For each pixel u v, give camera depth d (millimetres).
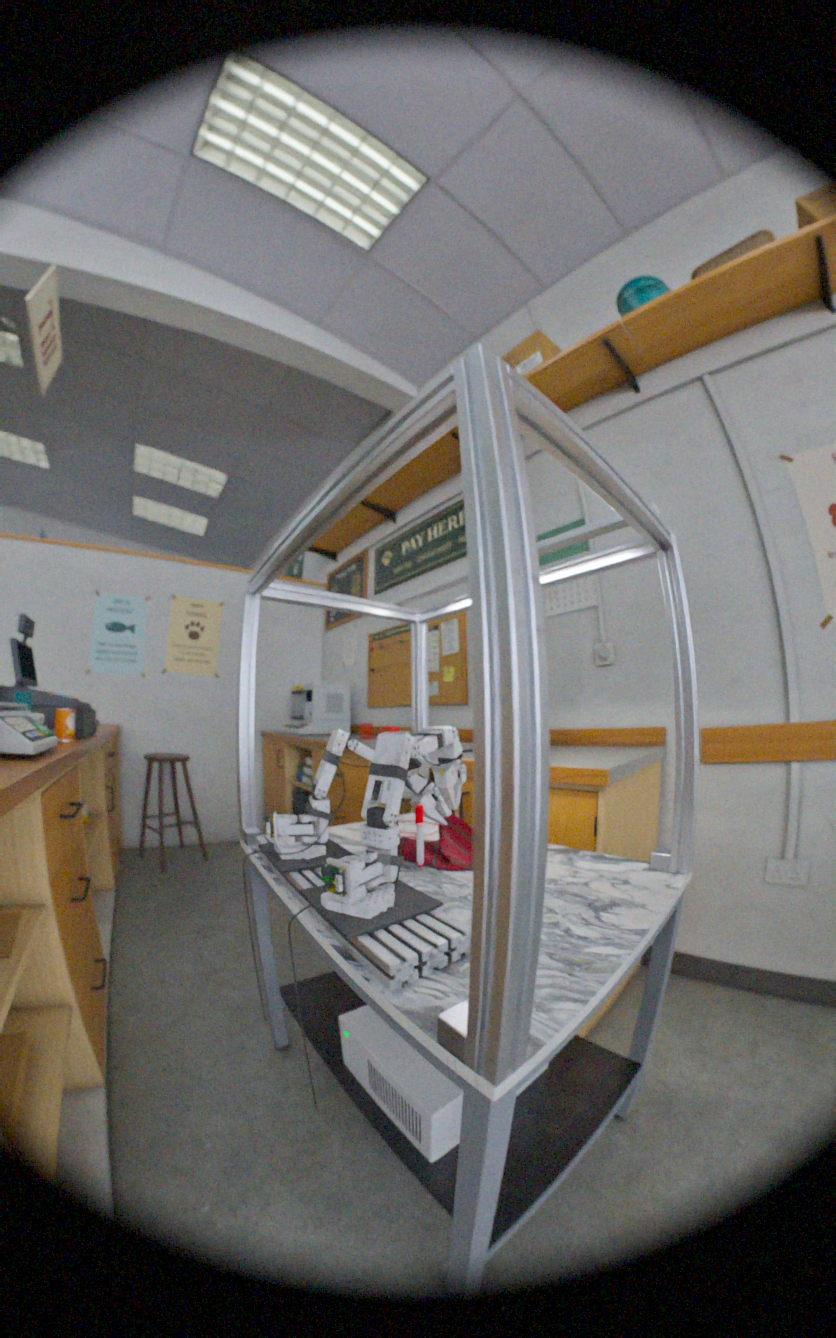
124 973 909
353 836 943
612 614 1386
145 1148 329
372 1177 375
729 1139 303
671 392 1137
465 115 714
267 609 3079
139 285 1241
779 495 861
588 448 399
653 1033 494
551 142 779
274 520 4715
